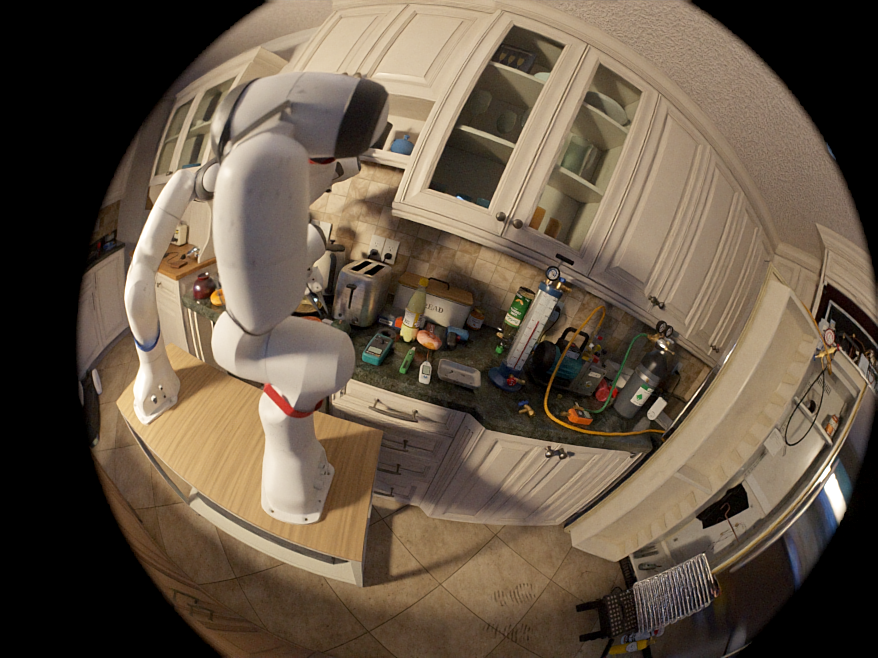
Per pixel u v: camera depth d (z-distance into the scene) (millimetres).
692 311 975
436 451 889
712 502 935
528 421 766
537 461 878
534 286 1243
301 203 162
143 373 204
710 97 299
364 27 316
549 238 815
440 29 389
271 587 436
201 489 235
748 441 614
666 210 745
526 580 958
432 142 637
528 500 1035
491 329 1306
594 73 475
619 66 431
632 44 294
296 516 343
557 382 997
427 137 622
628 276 893
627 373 1351
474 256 1158
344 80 120
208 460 300
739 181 596
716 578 412
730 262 845
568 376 983
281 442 334
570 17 278
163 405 270
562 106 570
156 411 238
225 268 140
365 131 169
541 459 873
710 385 720
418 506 1202
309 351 287
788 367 487
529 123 612
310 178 262
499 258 1168
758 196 580
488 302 1273
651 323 998
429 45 438
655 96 482
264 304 189
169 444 230
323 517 381
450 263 1168
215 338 222
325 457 465
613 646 497
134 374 501
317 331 305
